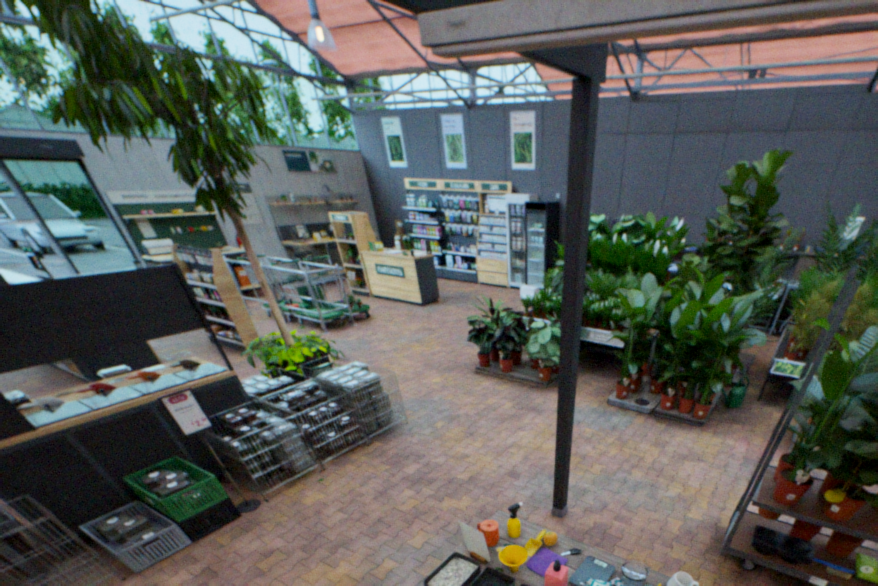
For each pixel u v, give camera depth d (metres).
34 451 2.688
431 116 9.286
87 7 2.660
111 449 3.016
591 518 3.496
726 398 5.118
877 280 4.556
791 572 2.811
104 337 2.798
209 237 8.610
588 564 1.782
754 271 5.257
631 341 4.703
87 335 2.726
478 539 1.693
